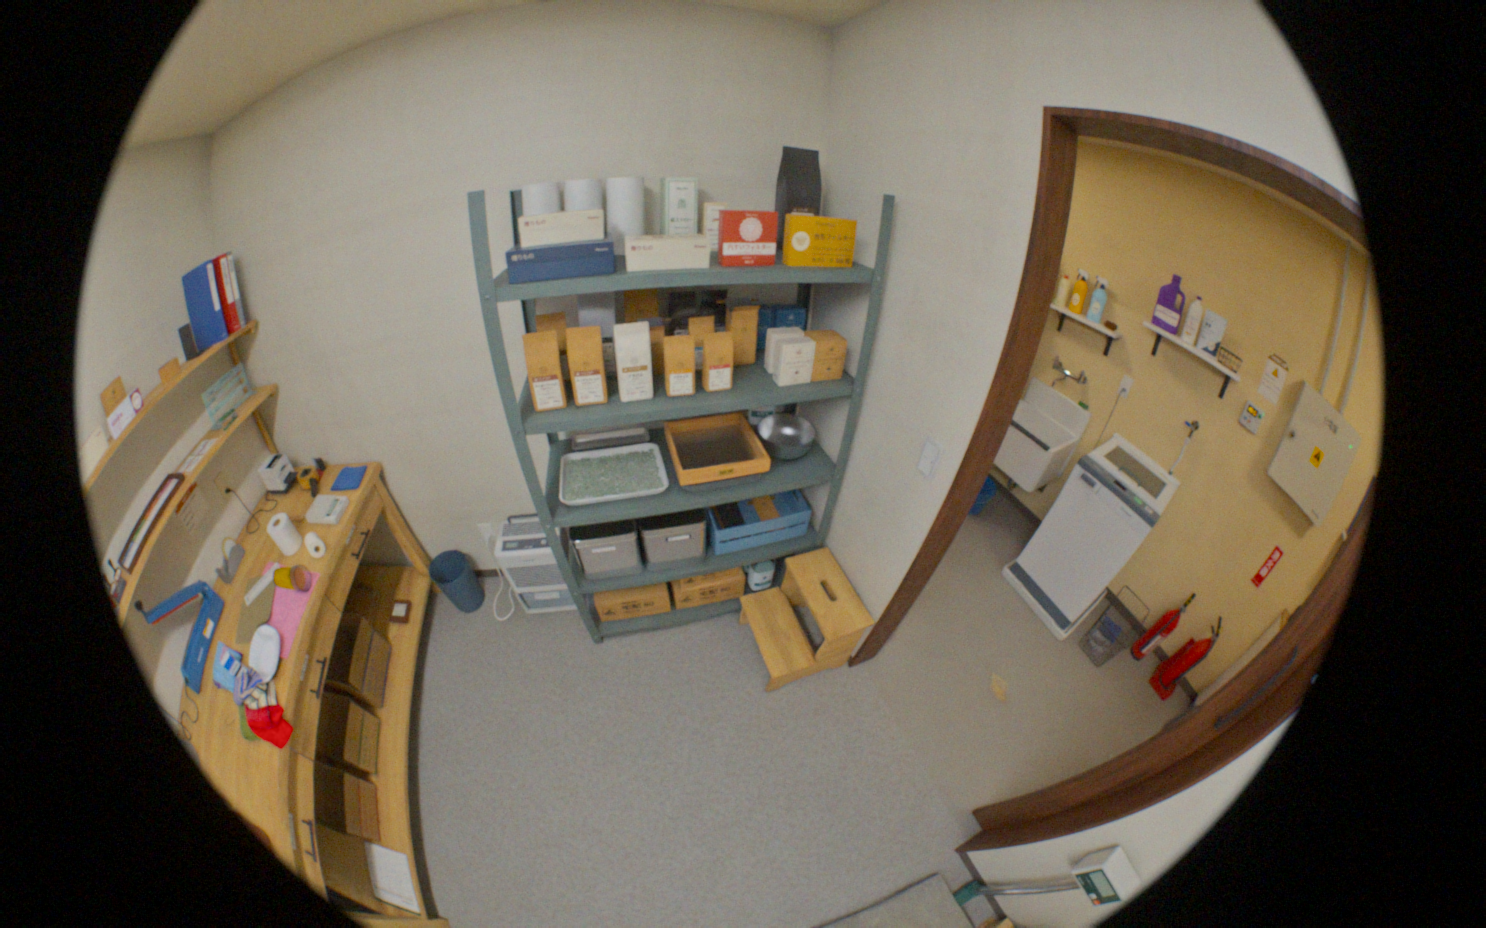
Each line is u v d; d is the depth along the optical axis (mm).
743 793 929
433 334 1135
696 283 902
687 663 1450
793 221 948
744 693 1331
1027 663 1264
